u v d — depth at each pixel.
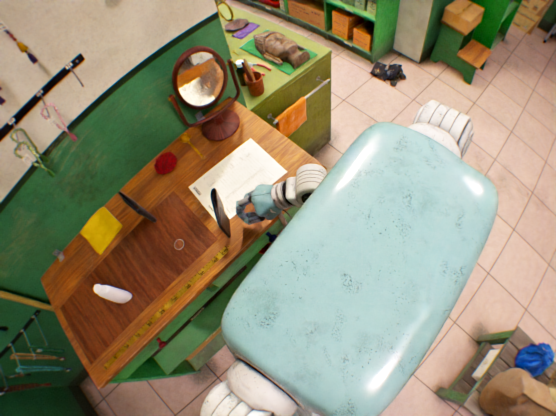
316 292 0.373
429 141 0.443
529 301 1.441
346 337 0.348
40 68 0.501
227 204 0.887
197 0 0.694
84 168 0.786
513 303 1.454
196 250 0.842
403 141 0.446
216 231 0.860
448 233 0.382
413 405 1.329
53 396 1.209
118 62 0.660
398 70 2.027
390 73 2.069
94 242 0.875
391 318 0.350
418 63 2.172
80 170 0.778
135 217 0.902
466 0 1.733
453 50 1.934
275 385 0.366
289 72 1.266
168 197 0.914
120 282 0.824
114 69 0.665
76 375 1.391
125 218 0.904
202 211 0.887
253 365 0.367
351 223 0.402
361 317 0.355
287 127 1.369
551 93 2.000
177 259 0.837
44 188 0.703
